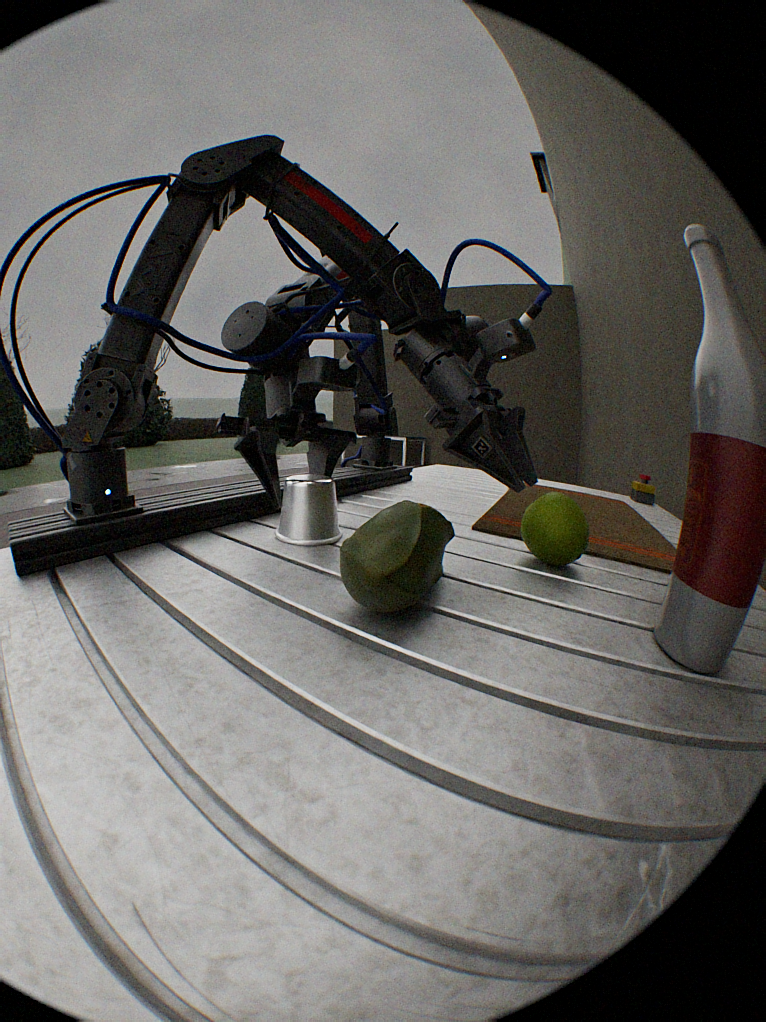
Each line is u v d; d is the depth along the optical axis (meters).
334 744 0.105
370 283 0.296
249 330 0.306
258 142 0.198
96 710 0.111
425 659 0.152
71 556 0.256
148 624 0.180
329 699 0.129
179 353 0.298
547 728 0.092
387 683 0.137
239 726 0.113
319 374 0.283
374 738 0.109
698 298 0.221
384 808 0.076
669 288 0.359
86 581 0.227
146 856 0.055
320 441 0.384
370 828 0.069
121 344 0.254
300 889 0.055
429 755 0.095
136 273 0.238
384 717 0.117
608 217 0.623
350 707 0.124
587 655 0.133
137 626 0.177
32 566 0.230
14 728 0.098
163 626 0.180
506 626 0.171
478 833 0.059
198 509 0.349
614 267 0.847
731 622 0.057
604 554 0.257
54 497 4.189
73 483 0.276
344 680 0.141
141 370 0.269
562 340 3.213
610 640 0.134
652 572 0.207
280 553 0.299
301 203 0.245
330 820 0.073
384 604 0.176
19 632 0.152
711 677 0.063
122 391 0.265
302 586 0.235
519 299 3.458
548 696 0.109
